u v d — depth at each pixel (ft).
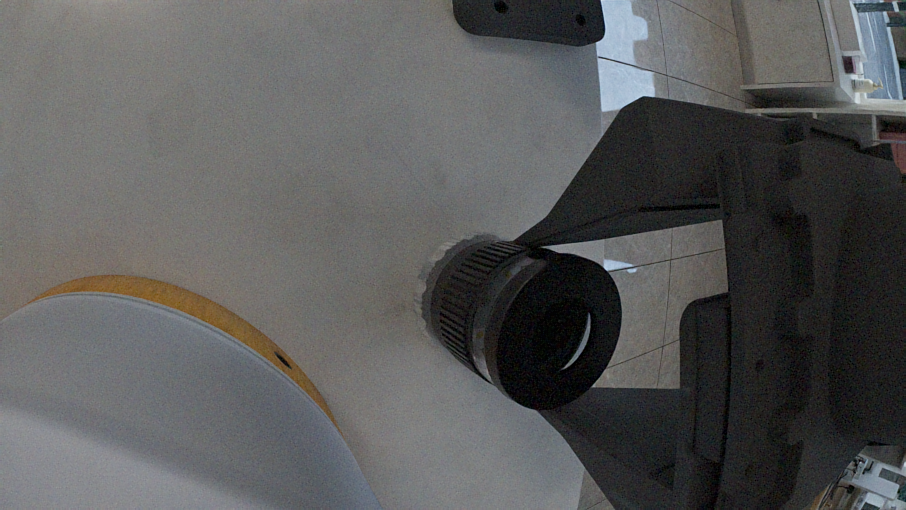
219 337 0.346
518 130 0.569
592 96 0.617
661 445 0.308
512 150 0.569
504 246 0.471
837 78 3.461
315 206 0.471
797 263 0.198
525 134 0.575
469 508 0.632
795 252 0.199
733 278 0.198
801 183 0.186
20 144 0.288
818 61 3.659
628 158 0.276
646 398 0.414
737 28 4.784
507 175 0.571
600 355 0.440
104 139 0.347
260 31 0.408
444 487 0.603
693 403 0.232
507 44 0.543
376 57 0.473
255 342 0.407
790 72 4.100
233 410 0.242
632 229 0.390
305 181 0.462
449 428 0.590
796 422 0.180
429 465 0.585
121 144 0.358
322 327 0.493
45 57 0.283
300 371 0.470
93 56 0.319
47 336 0.187
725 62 4.694
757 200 0.199
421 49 0.495
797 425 0.180
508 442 0.642
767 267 0.196
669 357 4.786
